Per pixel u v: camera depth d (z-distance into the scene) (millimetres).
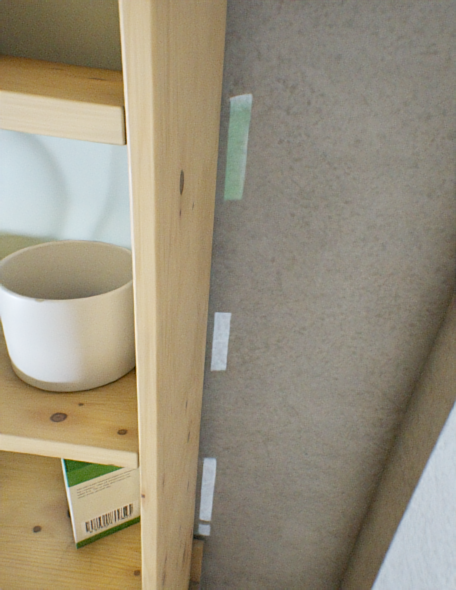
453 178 466
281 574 887
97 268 484
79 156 485
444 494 493
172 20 228
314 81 435
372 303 553
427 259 515
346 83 433
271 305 572
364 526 765
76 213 520
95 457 365
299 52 424
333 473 722
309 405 653
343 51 420
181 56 254
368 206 491
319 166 475
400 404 631
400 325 564
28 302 357
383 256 519
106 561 559
